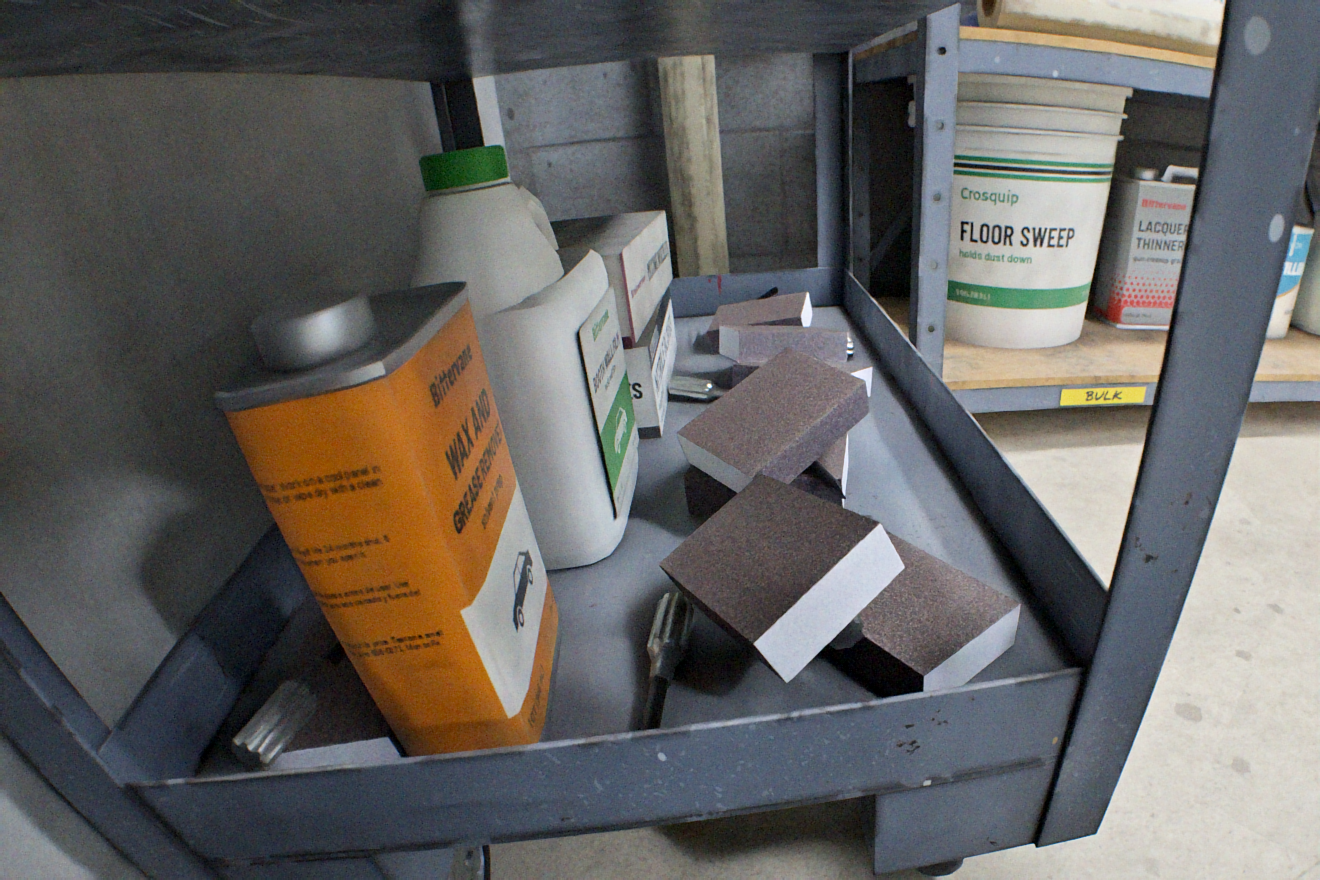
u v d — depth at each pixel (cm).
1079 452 96.7
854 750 25.6
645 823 25.9
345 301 17.4
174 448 30.4
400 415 18.6
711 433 40.9
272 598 33.6
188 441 31.6
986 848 32.2
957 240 89.7
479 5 26.9
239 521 35.9
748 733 23.9
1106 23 64.3
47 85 19.7
